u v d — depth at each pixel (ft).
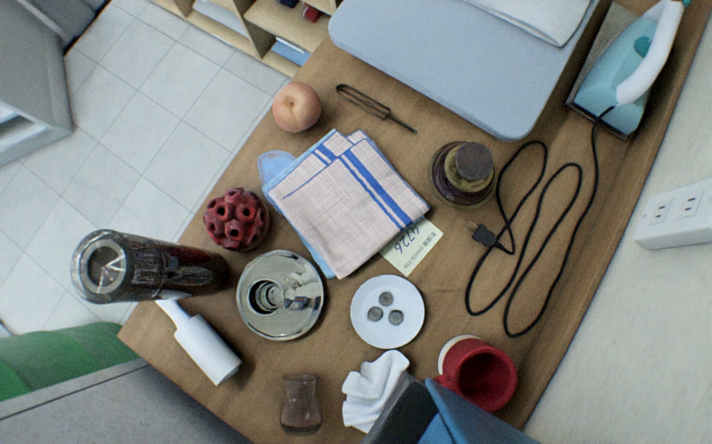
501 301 1.864
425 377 1.795
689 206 1.172
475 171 1.563
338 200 1.890
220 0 4.041
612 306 1.447
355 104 2.039
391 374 1.688
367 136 1.988
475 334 1.834
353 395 1.699
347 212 1.879
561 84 2.090
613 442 1.025
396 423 1.116
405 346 1.824
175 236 4.717
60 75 5.031
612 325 1.375
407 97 2.065
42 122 4.394
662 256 1.313
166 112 5.043
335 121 2.038
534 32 1.782
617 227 1.671
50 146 4.957
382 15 1.808
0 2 4.149
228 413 1.755
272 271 1.847
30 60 4.452
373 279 1.834
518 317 1.848
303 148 2.009
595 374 1.299
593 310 1.564
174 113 5.039
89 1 5.433
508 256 1.906
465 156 1.575
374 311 1.833
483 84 1.738
